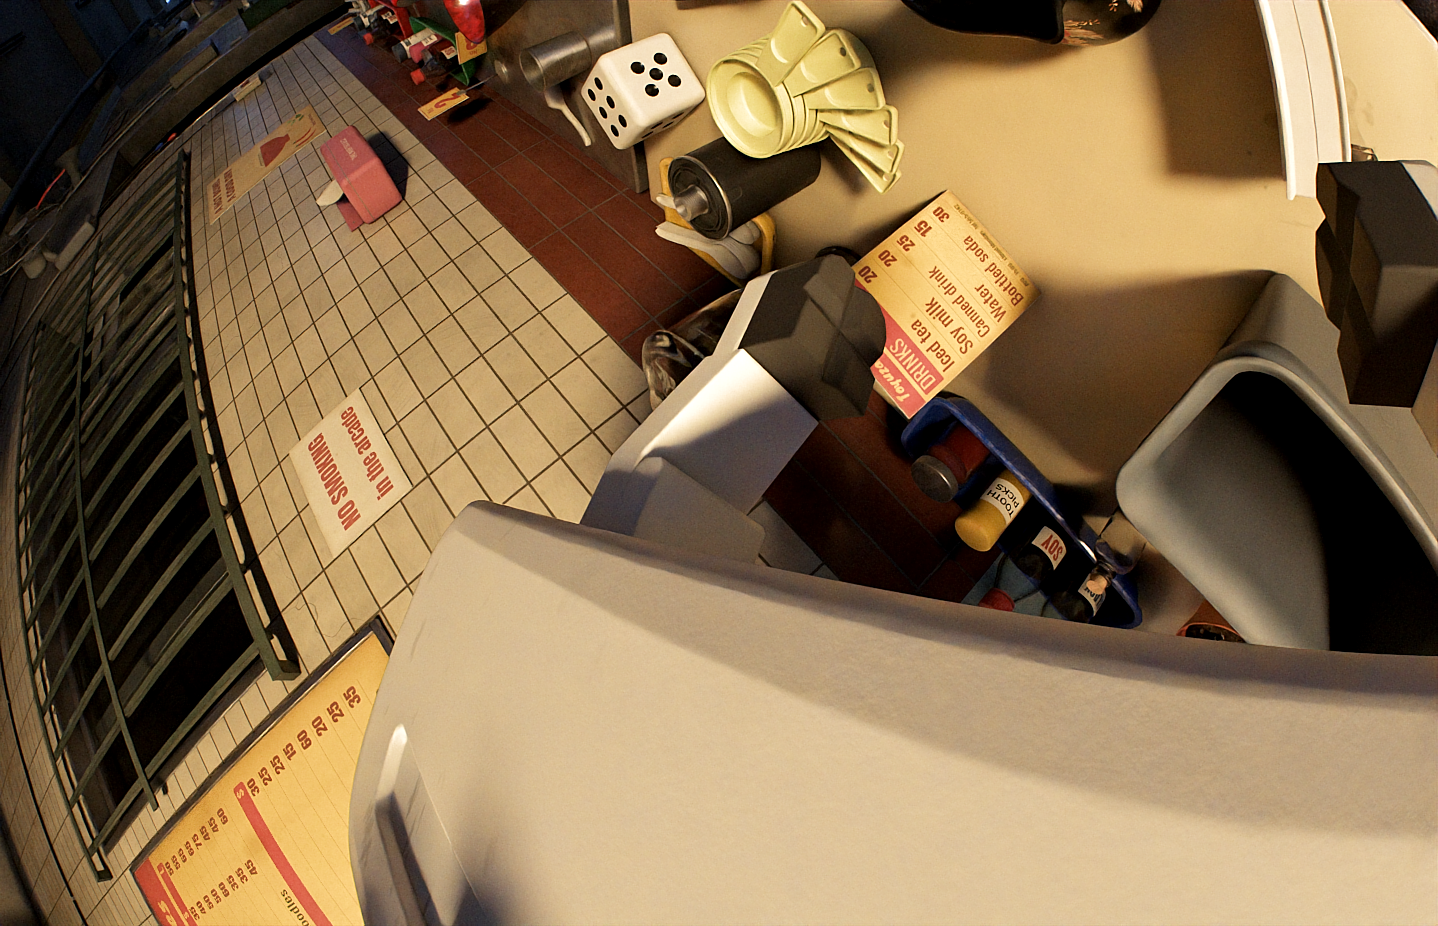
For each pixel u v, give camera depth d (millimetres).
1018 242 311
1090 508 410
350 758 483
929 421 518
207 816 426
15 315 846
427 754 54
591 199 756
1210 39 113
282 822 443
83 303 736
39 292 858
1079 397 352
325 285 715
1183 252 209
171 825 403
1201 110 145
